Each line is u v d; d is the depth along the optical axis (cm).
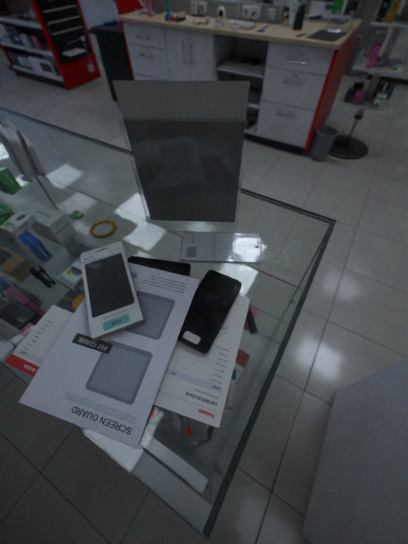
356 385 106.6
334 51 190.7
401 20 190.2
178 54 249.9
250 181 235.2
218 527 99.1
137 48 267.1
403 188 227.1
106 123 310.0
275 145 269.6
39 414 122.9
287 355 138.9
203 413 38.4
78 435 117.6
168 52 253.6
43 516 101.8
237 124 43.4
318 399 125.6
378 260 178.1
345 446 92.8
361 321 150.4
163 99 40.6
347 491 79.7
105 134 293.1
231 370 42.2
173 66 260.8
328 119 311.3
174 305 48.1
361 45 406.0
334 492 86.5
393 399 77.6
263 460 111.3
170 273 52.6
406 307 155.7
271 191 225.9
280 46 204.9
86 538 97.9
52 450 114.4
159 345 43.6
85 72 385.6
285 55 207.3
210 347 43.9
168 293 49.7
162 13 259.5
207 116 42.5
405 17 188.5
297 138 248.3
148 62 271.7
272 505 102.7
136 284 51.3
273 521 100.0
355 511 72.0
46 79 386.2
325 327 148.5
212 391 40.3
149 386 39.8
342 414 107.0
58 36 337.4
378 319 151.1
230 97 39.9
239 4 232.0
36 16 329.0
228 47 249.8
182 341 44.2
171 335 44.6
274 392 127.8
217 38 229.4
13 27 348.7
